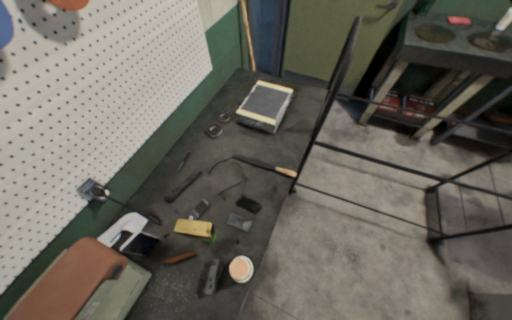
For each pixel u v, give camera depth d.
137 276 0.640
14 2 0.380
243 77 1.297
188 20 0.784
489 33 1.460
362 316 1.322
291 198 1.783
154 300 0.662
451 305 1.345
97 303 0.528
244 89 1.232
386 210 1.698
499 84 1.878
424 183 1.821
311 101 1.157
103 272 0.527
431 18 1.628
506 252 1.496
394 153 2.006
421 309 1.336
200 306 0.649
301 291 1.405
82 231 0.714
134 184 0.865
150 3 0.622
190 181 0.888
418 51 1.450
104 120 0.617
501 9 1.504
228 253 0.734
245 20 1.140
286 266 1.493
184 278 0.694
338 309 1.345
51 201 0.564
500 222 1.612
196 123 1.090
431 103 2.006
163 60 0.742
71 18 0.466
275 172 0.912
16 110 0.437
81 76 0.522
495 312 1.176
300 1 1.811
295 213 1.709
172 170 0.933
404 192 1.780
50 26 0.439
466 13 1.610
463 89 1.576
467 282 1.411
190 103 1.026
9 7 0.377
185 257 0.703
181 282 0.687
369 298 1.373
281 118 1.066
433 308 1.338
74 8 0.417
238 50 1.289
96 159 0.639
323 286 1.417
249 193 0.860
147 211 0.829
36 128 0.477
